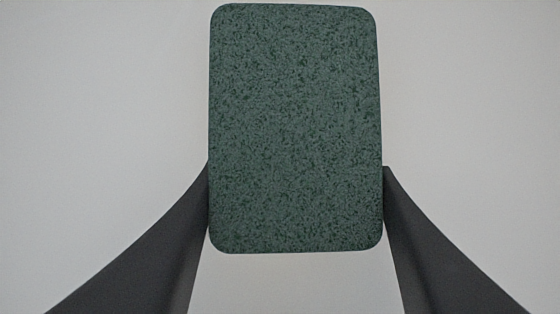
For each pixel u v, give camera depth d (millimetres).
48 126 160
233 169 132
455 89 172
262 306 161
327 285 163
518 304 85
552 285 170
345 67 136
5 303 154
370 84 136
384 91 170
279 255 163
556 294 170
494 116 173
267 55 135
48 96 160
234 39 134
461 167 170
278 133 133
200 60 166
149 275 92
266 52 135
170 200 161
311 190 133
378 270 165
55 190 158
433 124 170
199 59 166
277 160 133
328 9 137
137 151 162
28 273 155
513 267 169
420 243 105
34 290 155
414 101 170
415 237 108
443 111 171
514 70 175
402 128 169
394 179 136
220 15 135
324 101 135
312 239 132
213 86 133
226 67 134
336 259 164
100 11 164
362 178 134
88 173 160
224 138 132
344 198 133
